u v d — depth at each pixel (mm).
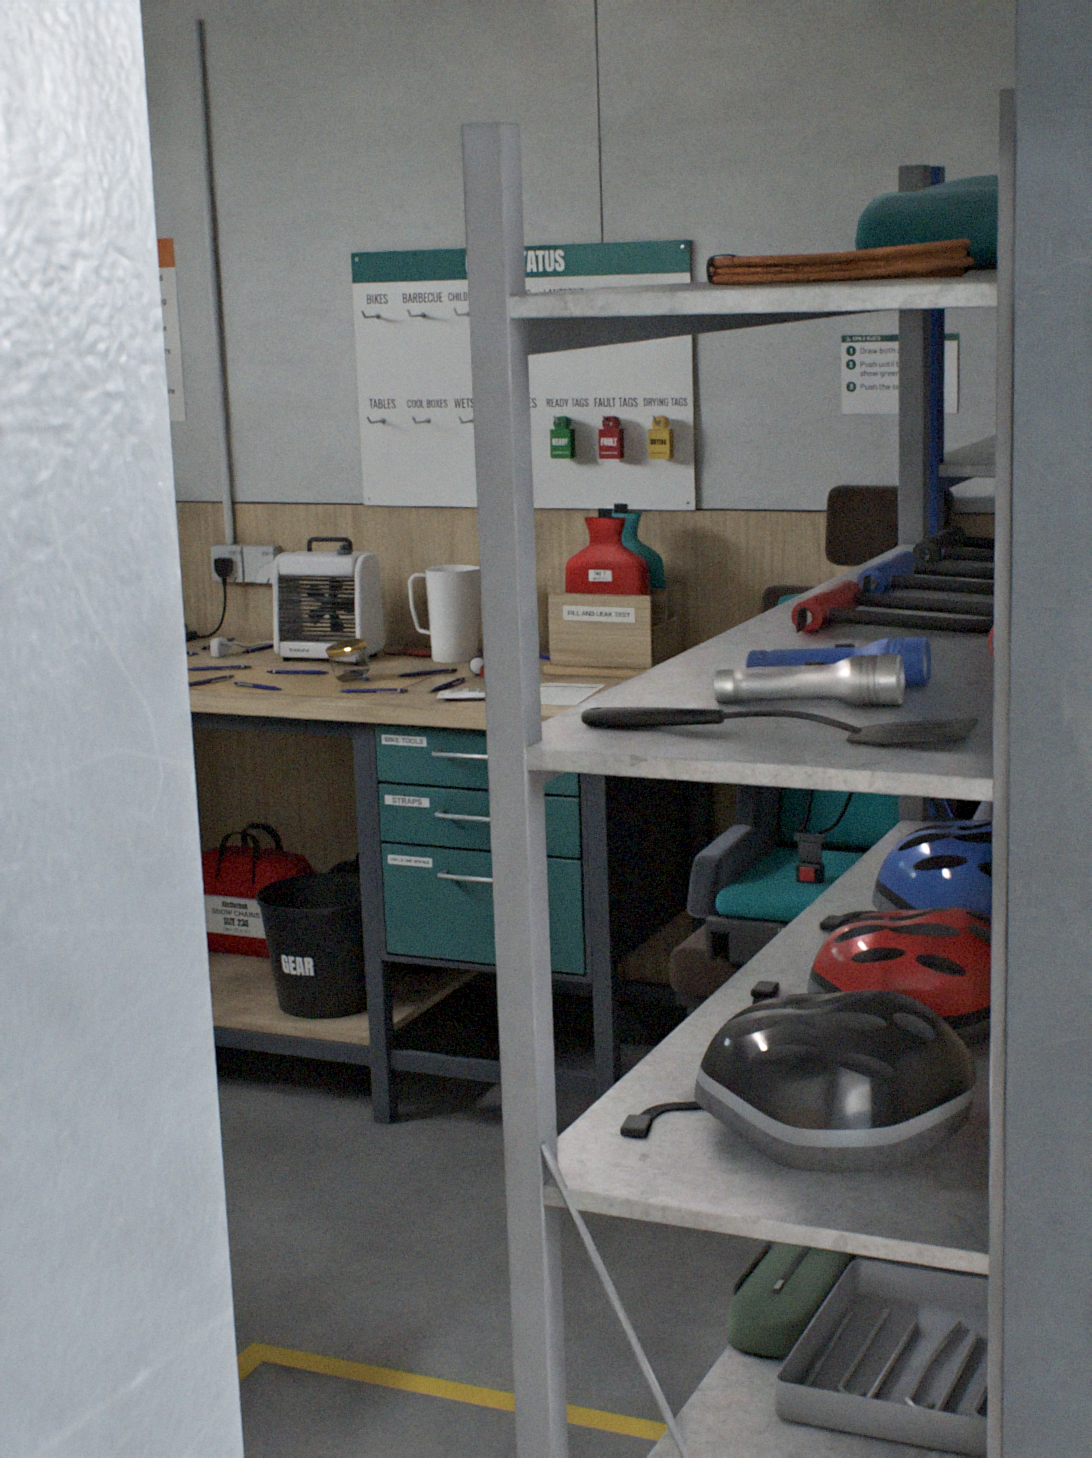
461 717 4206
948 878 2385
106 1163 123
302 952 4579
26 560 113
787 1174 1839
